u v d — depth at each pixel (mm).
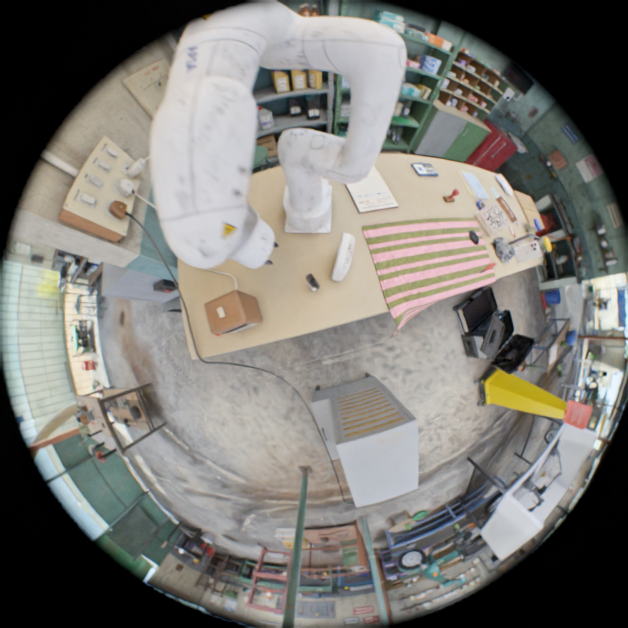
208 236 117
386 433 567
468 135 847
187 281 475
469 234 460
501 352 1036
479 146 964
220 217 111
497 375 1151
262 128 936
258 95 627
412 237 464
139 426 1095
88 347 1291
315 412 1023
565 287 1300
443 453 1295
